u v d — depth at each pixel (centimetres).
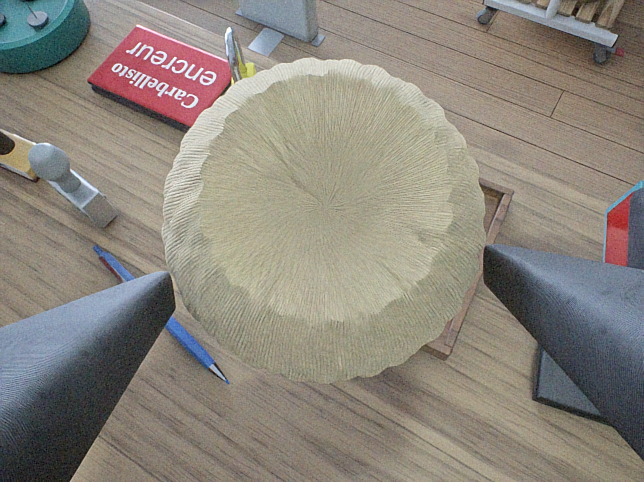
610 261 22.6
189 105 41.6
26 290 37.1
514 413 31.7
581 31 152.3
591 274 8.5
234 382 33.4
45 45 44.1
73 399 6.8
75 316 8.6
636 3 168.8
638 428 6.2
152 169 41.0
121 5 49.2
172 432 32.3
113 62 44.1
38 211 39.9
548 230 36.8
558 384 31.0
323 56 166.7
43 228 39.2
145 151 41.7
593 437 30.9
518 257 10.2
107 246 38.2
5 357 6.9
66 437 6.6
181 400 33.1
